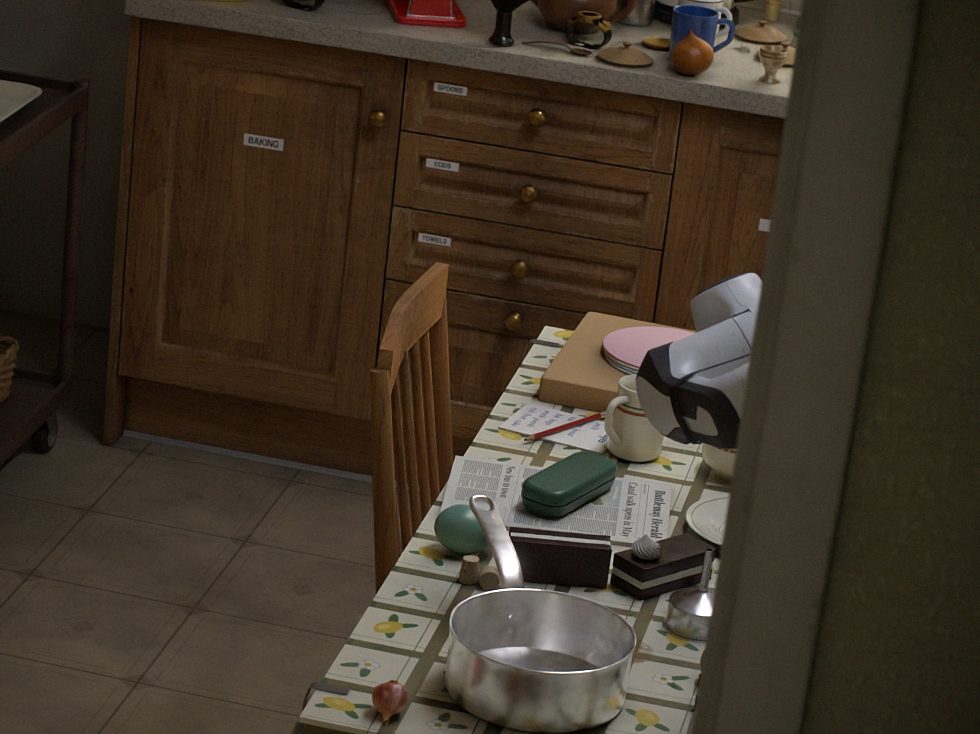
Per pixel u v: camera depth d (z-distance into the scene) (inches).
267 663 187.31
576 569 133.23
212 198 209.51
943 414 64.69
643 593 132.69
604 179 201.49
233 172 208.42
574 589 133.23
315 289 209.83
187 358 214.24
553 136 201.39
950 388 64.45
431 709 120.87
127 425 220.26
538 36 203.55
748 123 197.52
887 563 66.22
